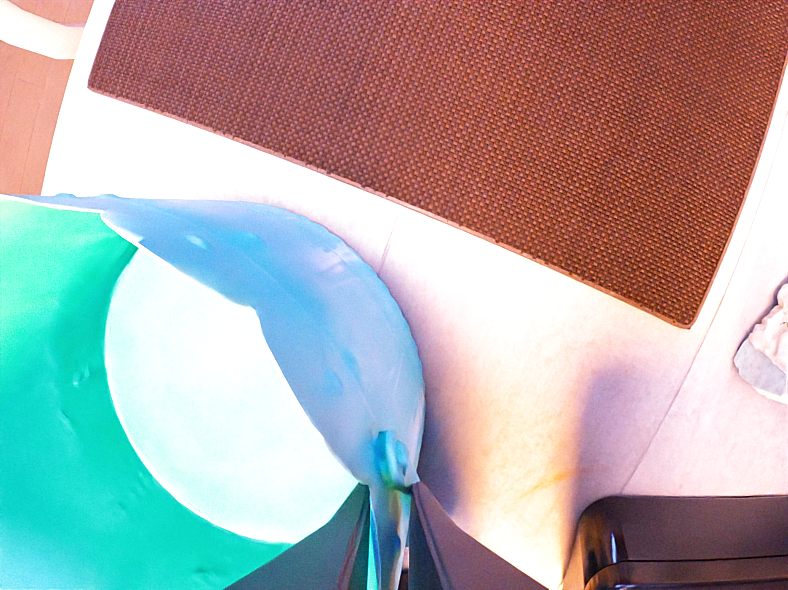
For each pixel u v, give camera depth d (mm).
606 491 207
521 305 201
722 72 165
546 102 183
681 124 173
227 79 206
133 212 108
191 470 245
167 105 214
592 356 198
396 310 203
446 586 71
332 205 209
